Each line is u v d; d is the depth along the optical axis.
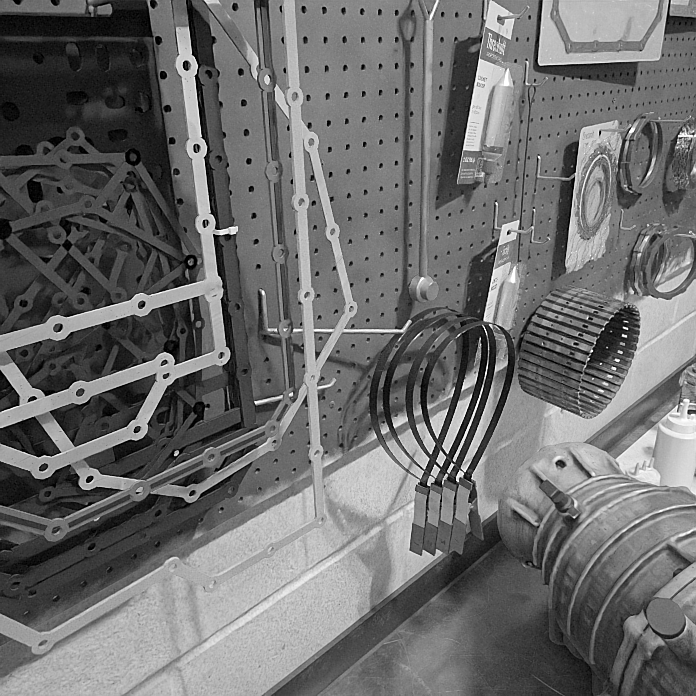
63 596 0.592
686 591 0.681
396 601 1.045
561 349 0.991
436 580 1.119
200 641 0.777
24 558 0.475
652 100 1.144
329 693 0.967
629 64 1.051
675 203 1.350
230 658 0.823
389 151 0.725
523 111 0.882
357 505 0.919
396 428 0.934
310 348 0.561
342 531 0.913
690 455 1.251
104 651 0.681
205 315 0.615
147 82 0.498
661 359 1.657
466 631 1.064
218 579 0.559
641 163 1.184
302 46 0.607
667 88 1.173
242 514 0.766
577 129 0.994
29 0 0.444
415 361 0.746
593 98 1.002
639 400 1.603
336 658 0.969
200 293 0.496
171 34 0.518
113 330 0.473
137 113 0.499
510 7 0.802
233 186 0.597
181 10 0.426
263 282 0.653
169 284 0.497
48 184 0.468
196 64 0.444
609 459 1.034
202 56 0.468
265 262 0.647
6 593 0.467
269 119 0.484
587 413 1.077
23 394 0.433
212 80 0.478
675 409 1.701
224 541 0.758
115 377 0.466
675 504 0.815
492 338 0.852
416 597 1.087
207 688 0.809
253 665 0.860
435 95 0.752
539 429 1.270
